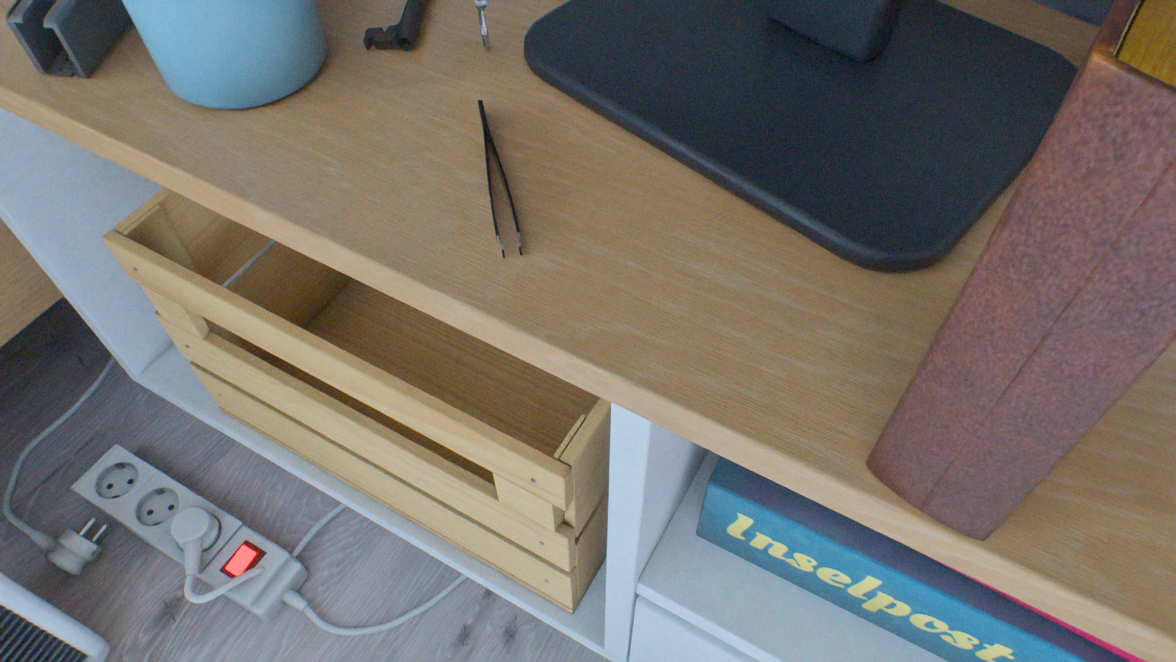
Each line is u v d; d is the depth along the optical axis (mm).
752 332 316
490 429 453
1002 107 376
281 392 581
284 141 380
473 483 521
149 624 762
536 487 462
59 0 389
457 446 479
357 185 363
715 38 407
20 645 641
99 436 879
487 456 466
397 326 757
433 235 345
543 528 505
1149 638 252
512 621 764
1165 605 254
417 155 375
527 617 766
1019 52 400
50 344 951
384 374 474
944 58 397
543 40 406
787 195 342
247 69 375
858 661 446
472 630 759
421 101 398
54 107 394
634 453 348
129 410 898
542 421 698
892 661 446
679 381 302
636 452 347
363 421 548
